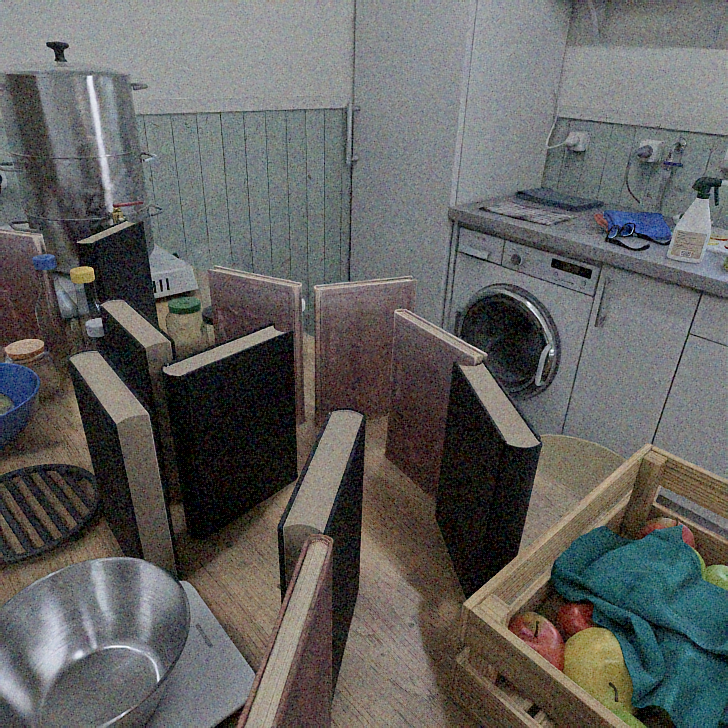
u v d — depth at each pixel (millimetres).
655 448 696
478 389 606
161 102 1937
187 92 1990
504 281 2137
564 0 2165
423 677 566
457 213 2153
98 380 596
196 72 1984
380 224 2518
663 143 2103
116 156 1205
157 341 679
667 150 2113
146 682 530
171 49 1904
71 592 544
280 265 2523
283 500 782
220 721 507
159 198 2065
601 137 2283
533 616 548
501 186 2347
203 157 2113
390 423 838
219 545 707
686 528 669
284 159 2335
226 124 2121
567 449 1984
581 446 1963
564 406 2093
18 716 480
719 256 1728
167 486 753
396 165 2341
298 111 2293
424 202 2283
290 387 743
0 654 489
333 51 2295
